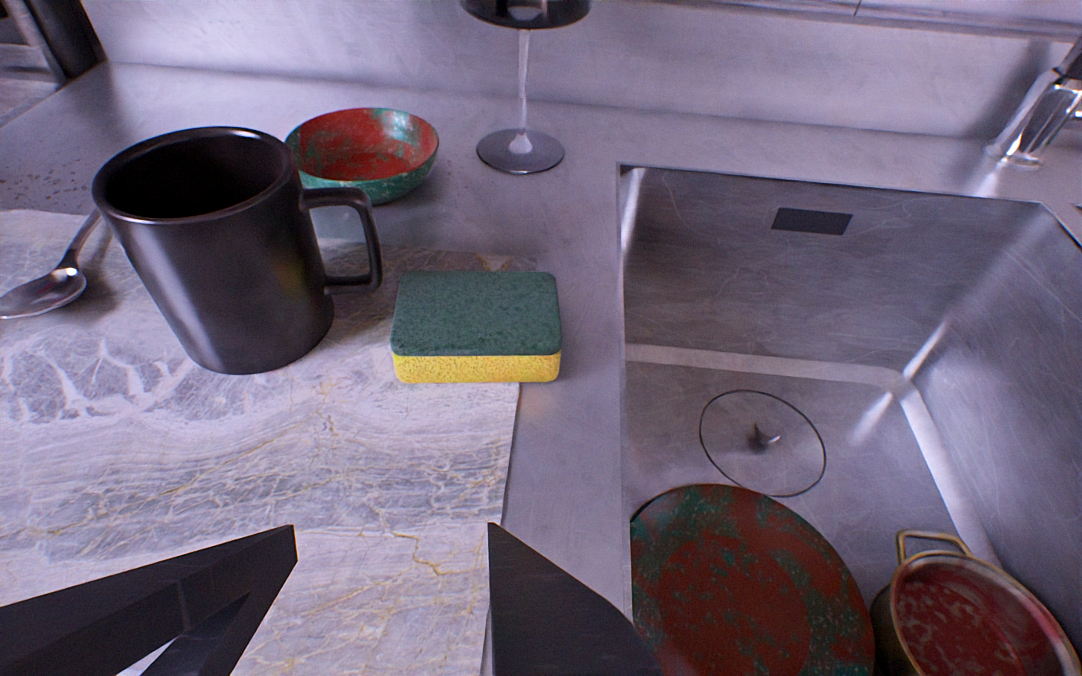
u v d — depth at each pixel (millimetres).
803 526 521
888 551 540
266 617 241
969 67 548
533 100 600
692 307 639
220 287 279
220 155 317
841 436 629
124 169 285
